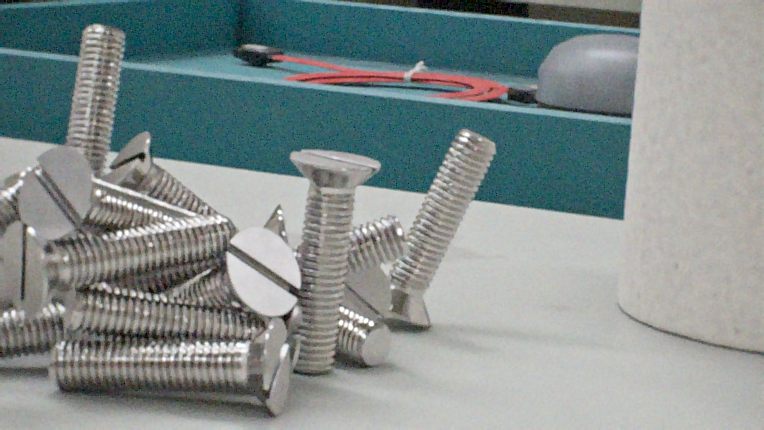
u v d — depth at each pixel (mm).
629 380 345
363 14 1042
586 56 784
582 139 604
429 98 624
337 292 332
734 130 368
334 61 1051
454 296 404
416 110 625
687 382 346
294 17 1059
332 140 639
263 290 317
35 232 302
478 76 1019
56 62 678
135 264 311
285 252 323
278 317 321
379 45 1041
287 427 302
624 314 398
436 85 970
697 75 373
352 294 362
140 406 308
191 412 307
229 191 515
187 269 336
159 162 557
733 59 367
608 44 789
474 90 902
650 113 387
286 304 320
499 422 313
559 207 610
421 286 372
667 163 381
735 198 369
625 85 775
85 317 310
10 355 322
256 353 303
